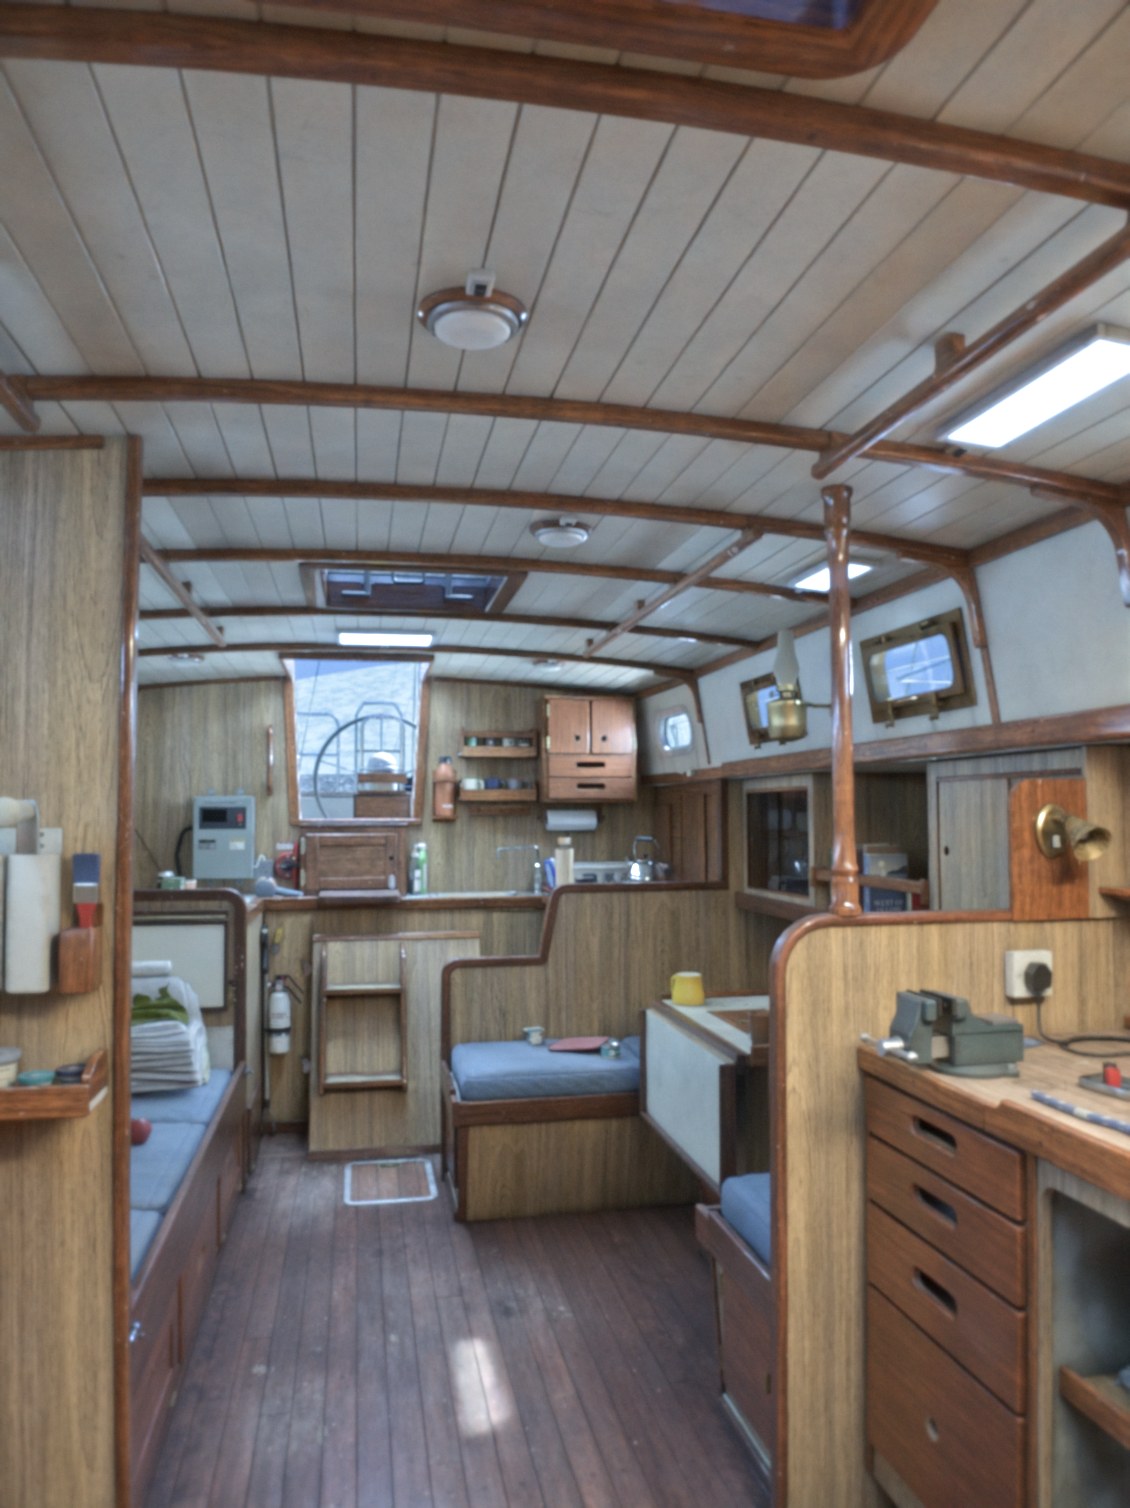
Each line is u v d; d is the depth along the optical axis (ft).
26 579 5.367
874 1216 5.899
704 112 2.894
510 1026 12.154
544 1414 7.170
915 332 4.328
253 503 6.834
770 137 2.997
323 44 2.656
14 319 4.150
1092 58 2.710
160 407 5.162
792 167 3.266
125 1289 5.243
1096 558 6.113
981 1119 4.874
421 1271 9.498
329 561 8.145
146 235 3.612
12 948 5.027
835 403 5.101
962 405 5.015
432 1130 12.999
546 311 4.261
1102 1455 4.567
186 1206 7.435
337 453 5.934
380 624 11.374
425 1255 9.852
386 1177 12.015
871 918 6.160
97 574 5.440
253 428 5.507
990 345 4.026
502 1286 9.193
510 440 5.760
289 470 6.210
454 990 12.050
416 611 10.272
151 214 3.485
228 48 2.617
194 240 3.662
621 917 12.492
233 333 4.402
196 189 3.357
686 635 11.052
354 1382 7.578
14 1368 5.132
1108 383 4.538
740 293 4.079
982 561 7.128
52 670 5.368
